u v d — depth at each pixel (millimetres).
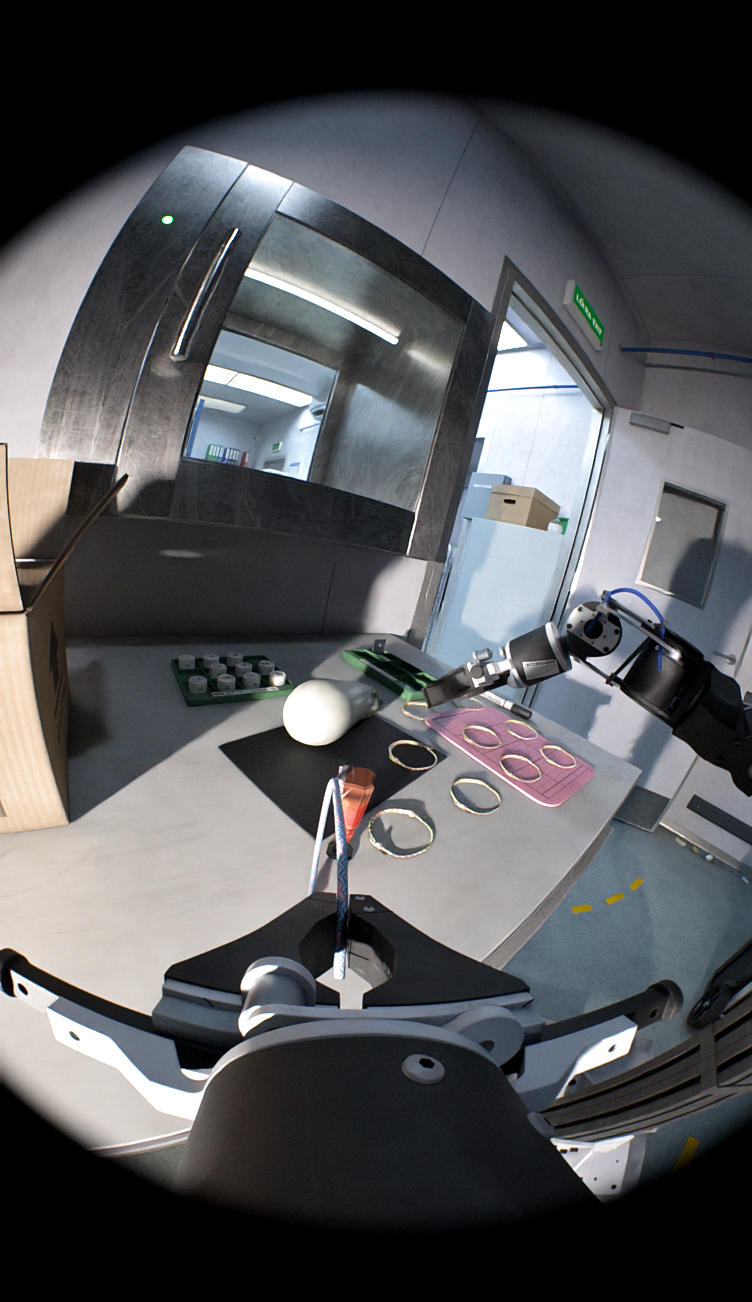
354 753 417
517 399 2202
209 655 525
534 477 2200
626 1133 108
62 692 271
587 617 330
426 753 455
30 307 188
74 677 381
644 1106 107
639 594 294
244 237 245
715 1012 489
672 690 289
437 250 557
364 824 314
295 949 82
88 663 426
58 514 261
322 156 262
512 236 629
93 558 475
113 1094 53
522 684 382
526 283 755
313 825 293
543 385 2033
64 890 148
